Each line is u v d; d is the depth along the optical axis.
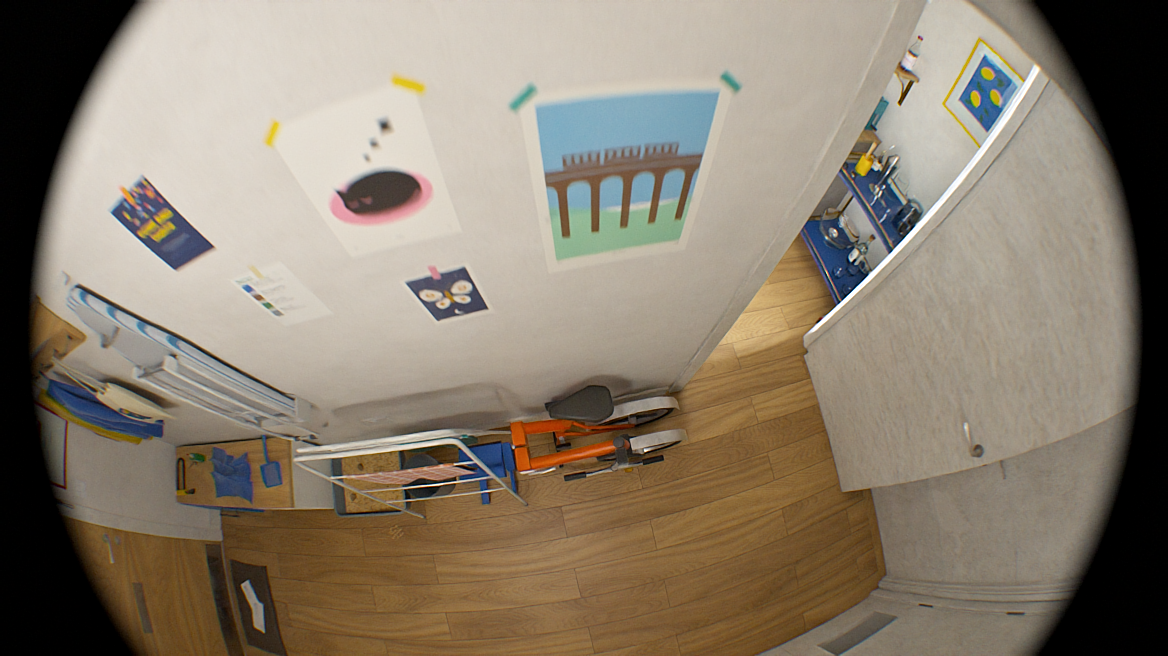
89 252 0.277
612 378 1.599
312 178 0.436
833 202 2.206
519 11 0.321
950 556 1.060
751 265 0.957
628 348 1.318
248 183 0.392
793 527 1.706
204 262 0.474
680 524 1.745
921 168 1.467
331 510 1.725
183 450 1.354
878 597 1.404
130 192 0.270
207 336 0.661
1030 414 0.627
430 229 0.607
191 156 0.302
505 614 1.554
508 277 0.792
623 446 1.373
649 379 1.740
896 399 1.341
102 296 0.374
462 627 1.512
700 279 0.973
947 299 1.006
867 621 1.235
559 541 1.718
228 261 0.500
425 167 0.490
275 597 1.451
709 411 1.979
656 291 0.984
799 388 2.020
